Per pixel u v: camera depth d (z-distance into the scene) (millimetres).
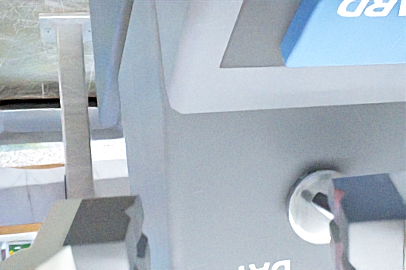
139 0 206
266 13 135
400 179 95
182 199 175
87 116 440
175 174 175
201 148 175
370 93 181
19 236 2203
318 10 127
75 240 88
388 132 190
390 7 130
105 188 2527
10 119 654
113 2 251
